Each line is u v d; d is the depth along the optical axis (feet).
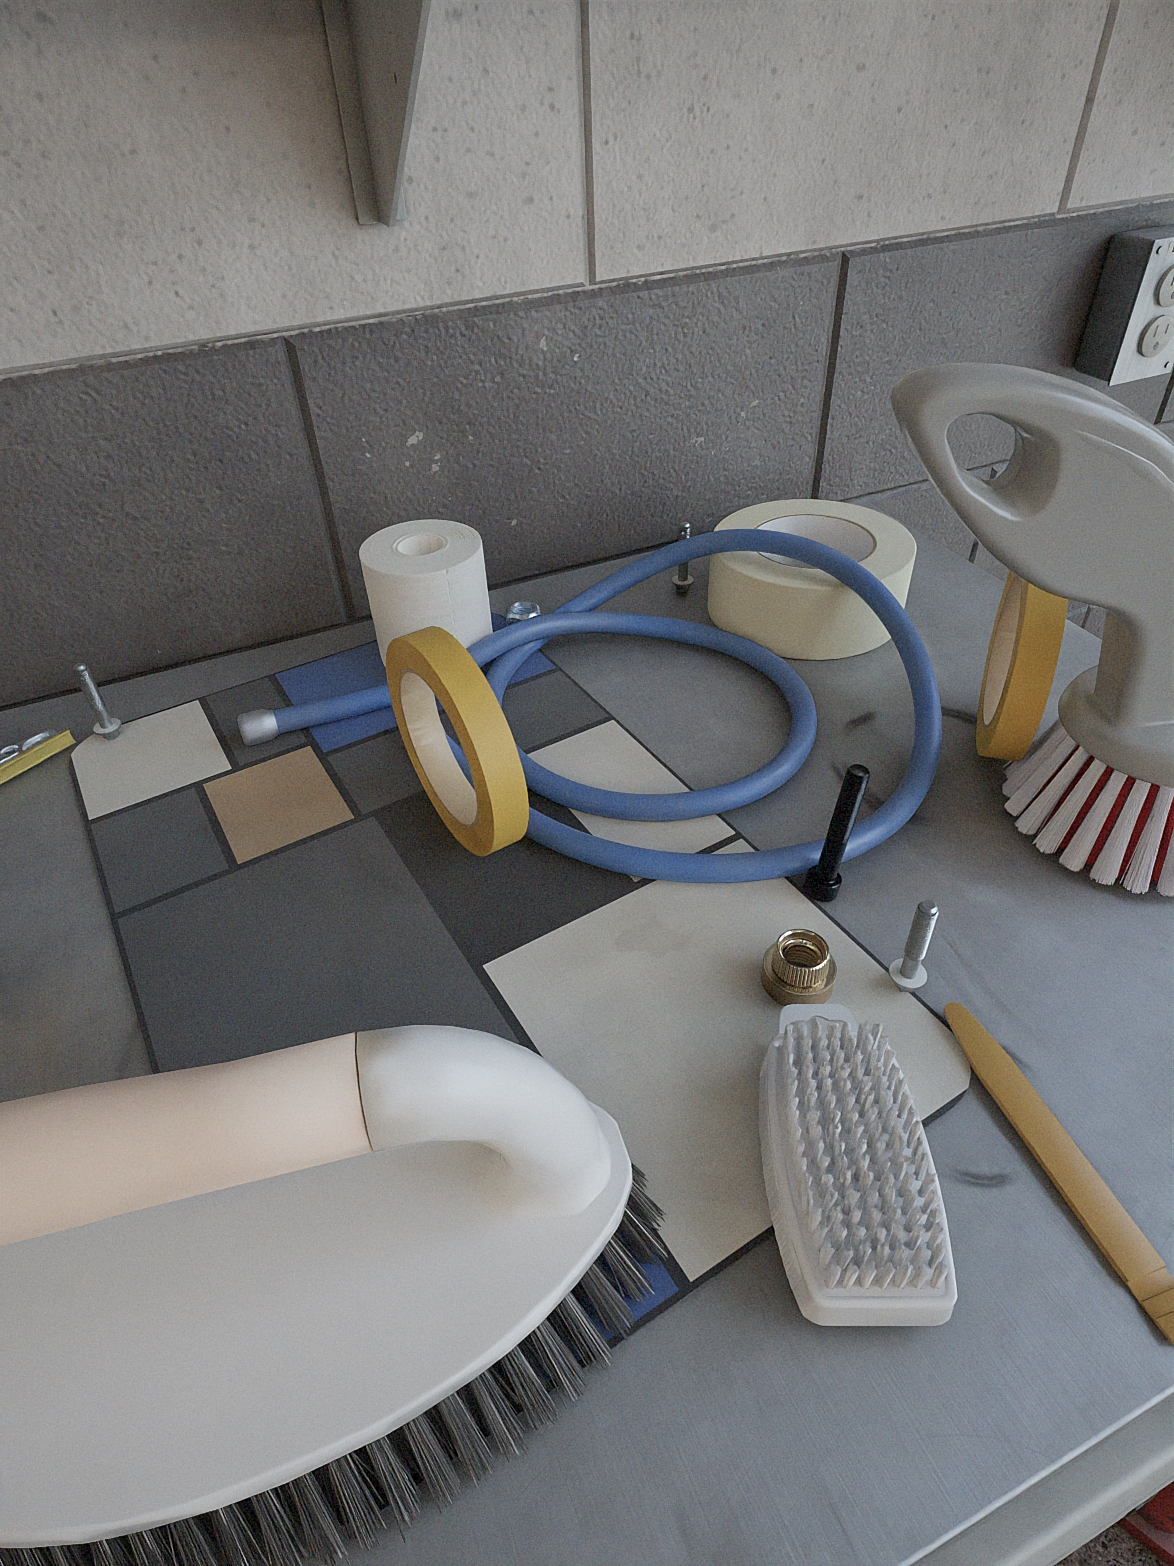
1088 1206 1.023
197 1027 1.259
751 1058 1.189
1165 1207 1.032
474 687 1.269
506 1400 0.888
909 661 1.670
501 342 1.964
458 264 1.838
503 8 1.626
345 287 1.780
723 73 1.832
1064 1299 0.964
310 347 1.820
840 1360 0.930
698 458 2.329
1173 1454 1.036
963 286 2.352
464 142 1.720
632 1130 1.120
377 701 1.773
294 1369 0.788
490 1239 0.864
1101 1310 0.955
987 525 1.097
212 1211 0.895
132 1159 0.685
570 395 2.095
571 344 2.028
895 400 1.059
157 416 1.781
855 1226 0.949
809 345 2.270
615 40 1.723
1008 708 1.430
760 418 2.335
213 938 1.379
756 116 1.904
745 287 2.115
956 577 2.130
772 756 1.662
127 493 1.839
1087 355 2.600
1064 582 1.152
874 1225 0.941
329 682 1.890
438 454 2.050
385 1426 0.764
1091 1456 1.034
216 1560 0.801
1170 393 2.893
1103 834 1.402
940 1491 0.846
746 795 1.528
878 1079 1.061
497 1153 0.901
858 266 2.200
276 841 1.535
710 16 1.764
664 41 1.757
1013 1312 0.957
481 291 1.885
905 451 2.592
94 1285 0.847
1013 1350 0.930
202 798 1.626
